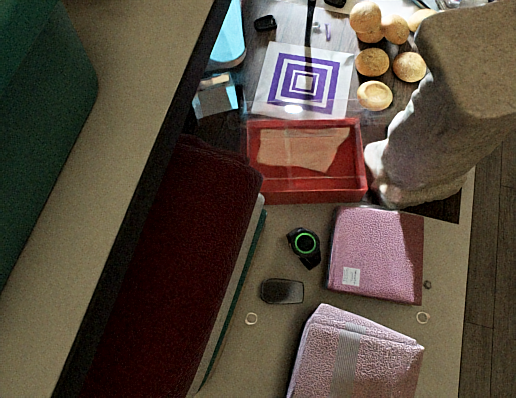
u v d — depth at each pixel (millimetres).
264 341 644
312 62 845
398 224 636
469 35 420
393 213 644
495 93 393
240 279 569
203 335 408
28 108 166
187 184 445
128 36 246
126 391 368
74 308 186
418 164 580
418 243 622
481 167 1690
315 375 513
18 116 162
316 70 837
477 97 391
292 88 821
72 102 200
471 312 1472
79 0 258
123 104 228
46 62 170
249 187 464
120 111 226
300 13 898
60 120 194
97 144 218
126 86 232
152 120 224
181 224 431
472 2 908
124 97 229
